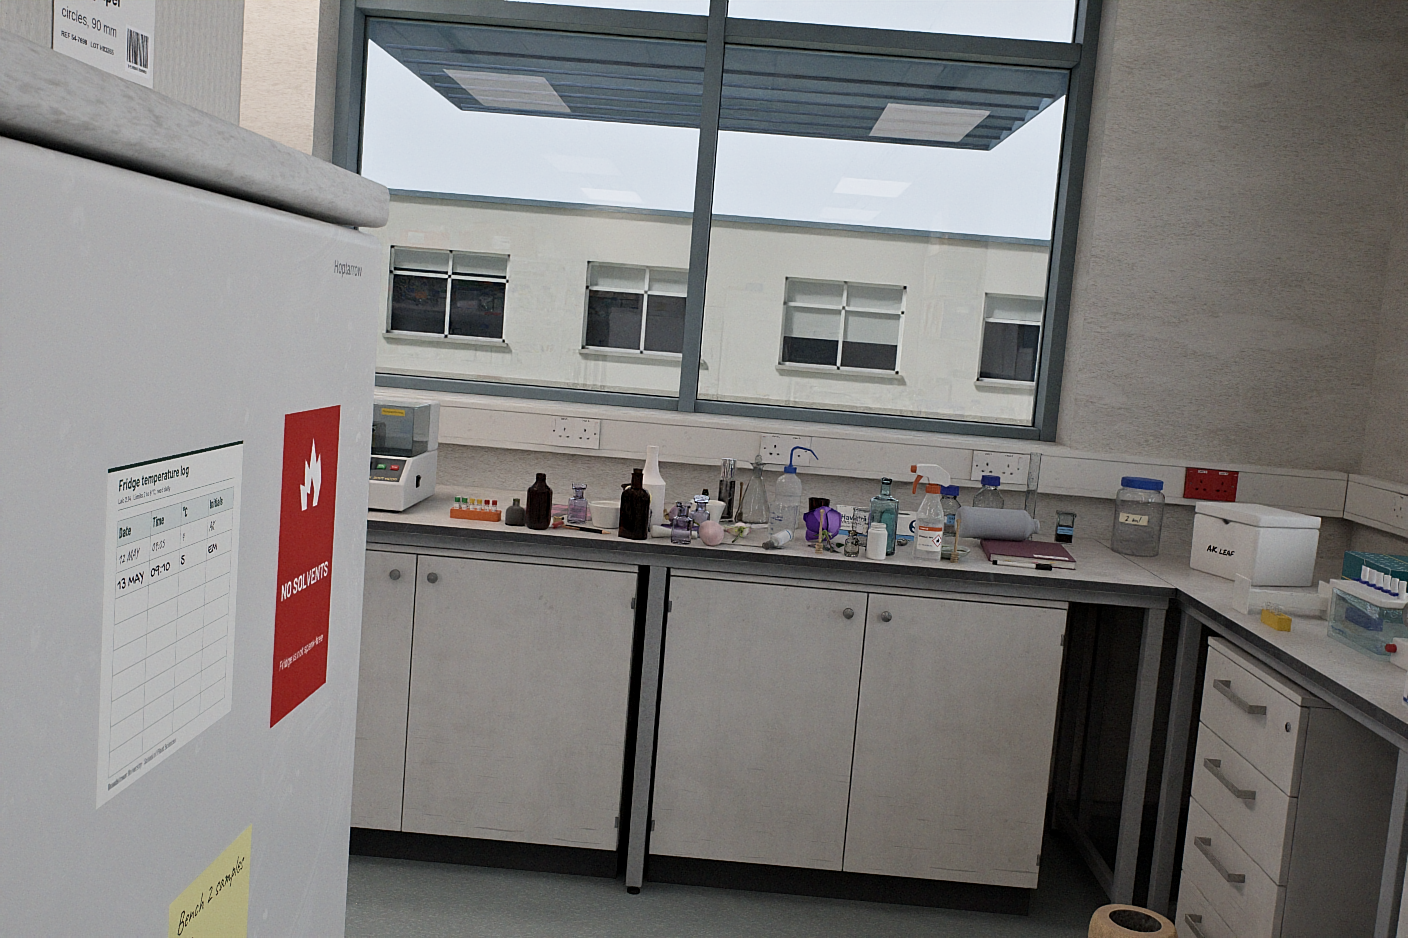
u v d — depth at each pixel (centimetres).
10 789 49.8
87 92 50.8
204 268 63.5
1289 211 375.9
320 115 387.6
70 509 52.6
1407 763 208.3
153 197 57.6
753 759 324.9
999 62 402.3
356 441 91.4
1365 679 231.8
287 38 380.1
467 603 323.3
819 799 325.3
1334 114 372.9
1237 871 271.5
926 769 323.7
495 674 324.9
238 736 73.3
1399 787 210.1
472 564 322.3
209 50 84.6
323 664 87.8
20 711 50.1
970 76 431.6
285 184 73.0
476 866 336.3
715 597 321.2
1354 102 372.4
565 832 328.2
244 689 73.6
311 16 379.3
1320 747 249.1
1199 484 377.4
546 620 323.1
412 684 325.8
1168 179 376.1
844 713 323.0
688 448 382.1
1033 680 320.7
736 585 320.8
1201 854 291.8
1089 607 388.8
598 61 441.9
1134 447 383.8
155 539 60.4
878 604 320.1
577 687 324.5
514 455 389.9
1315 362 379.8
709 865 334.5
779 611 321.1
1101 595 316.0
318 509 84.0
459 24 410.3
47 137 50.8
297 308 77.1
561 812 327.8
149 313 58.1
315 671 86.1
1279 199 375.7
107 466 55.4
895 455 380.4
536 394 408.5
